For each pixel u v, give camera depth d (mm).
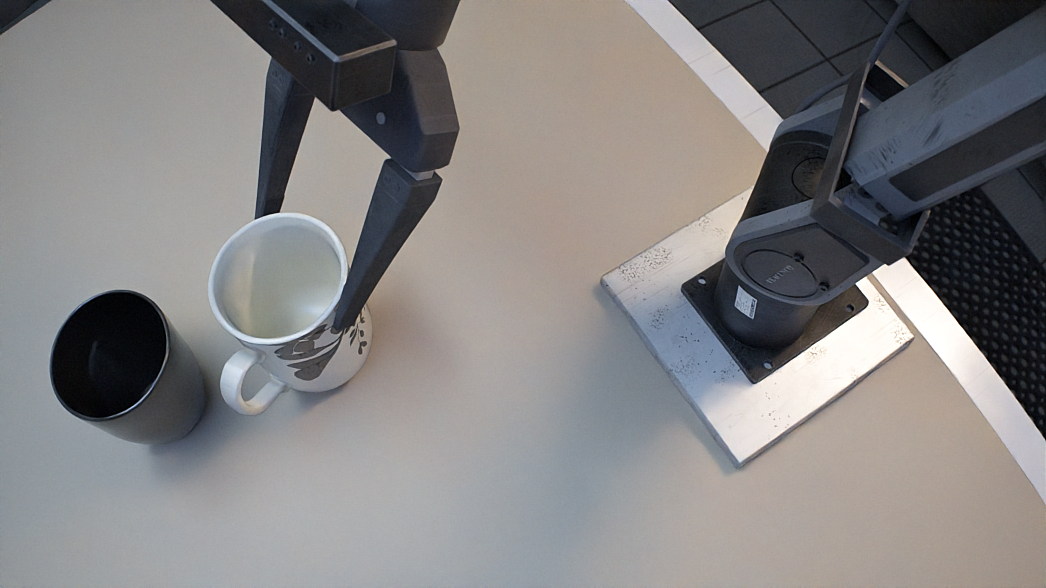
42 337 593
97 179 648
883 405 541
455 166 631
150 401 467
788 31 1761
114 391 540
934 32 1534
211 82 681
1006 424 532
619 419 548
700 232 586
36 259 622
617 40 673
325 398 563
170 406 490
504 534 522
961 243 1523
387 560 518
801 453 531
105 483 545
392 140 403
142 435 494
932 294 574
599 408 551
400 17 378
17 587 516
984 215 1545
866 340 548
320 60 328
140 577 518
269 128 472
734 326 536
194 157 650
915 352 554
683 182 616
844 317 550
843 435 534
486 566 514
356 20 341
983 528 502
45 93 693
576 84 657
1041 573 485
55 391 466
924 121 331
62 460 553
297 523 530
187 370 502
